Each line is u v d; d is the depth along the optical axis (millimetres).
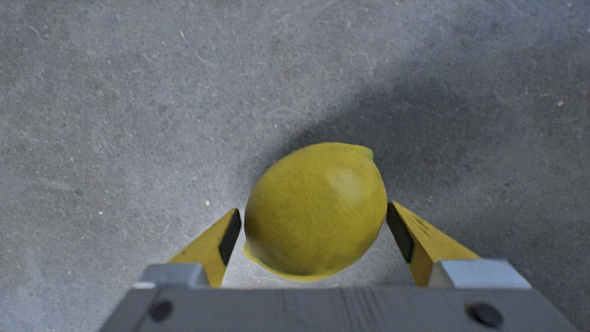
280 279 189
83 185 196
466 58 157
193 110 179
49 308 215
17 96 192
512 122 159
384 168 171
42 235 206
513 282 73
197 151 183
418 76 161
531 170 161
